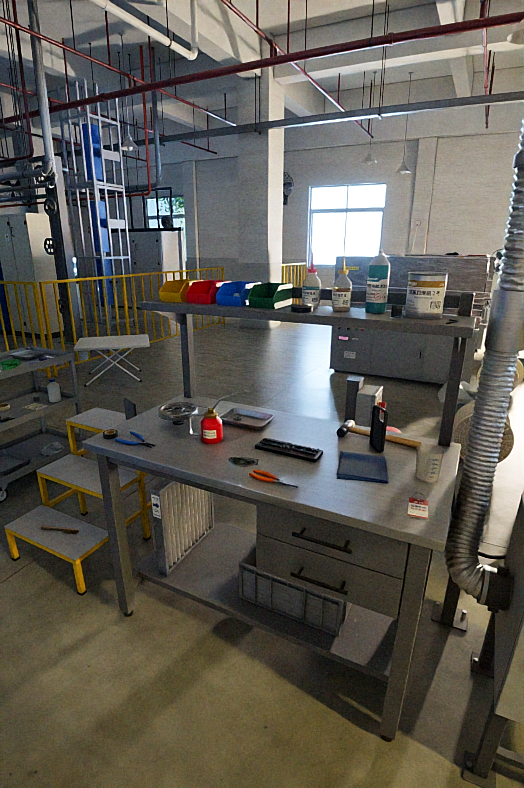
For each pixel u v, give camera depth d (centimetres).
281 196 771.3
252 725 137.0
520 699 105.8
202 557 186.5
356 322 127.8
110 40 669.1
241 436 155.5
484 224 865.5
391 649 142.8
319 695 146.7
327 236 1034.2
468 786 119.5
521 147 110.2
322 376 515.2
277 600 156.5
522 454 321.0
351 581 118.8
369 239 989.4
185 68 740.8
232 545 194.2
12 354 287.2
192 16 471.2
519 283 115.9
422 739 132.3
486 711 140.3
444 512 110.7
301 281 1056.7
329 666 157.3
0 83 564.9
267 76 669.5
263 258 766.0
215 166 1093.6
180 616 179.2
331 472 130.7
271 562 130.4
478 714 139.4
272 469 132.5
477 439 131.7
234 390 464.3
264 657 161.0
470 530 131.1
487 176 838.2
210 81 727.9
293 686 149.9
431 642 166.7
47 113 526.8
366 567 115.1
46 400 296.0
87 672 154.2
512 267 115.5
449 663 157.8
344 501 115.8
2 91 878.7
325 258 1052.5
